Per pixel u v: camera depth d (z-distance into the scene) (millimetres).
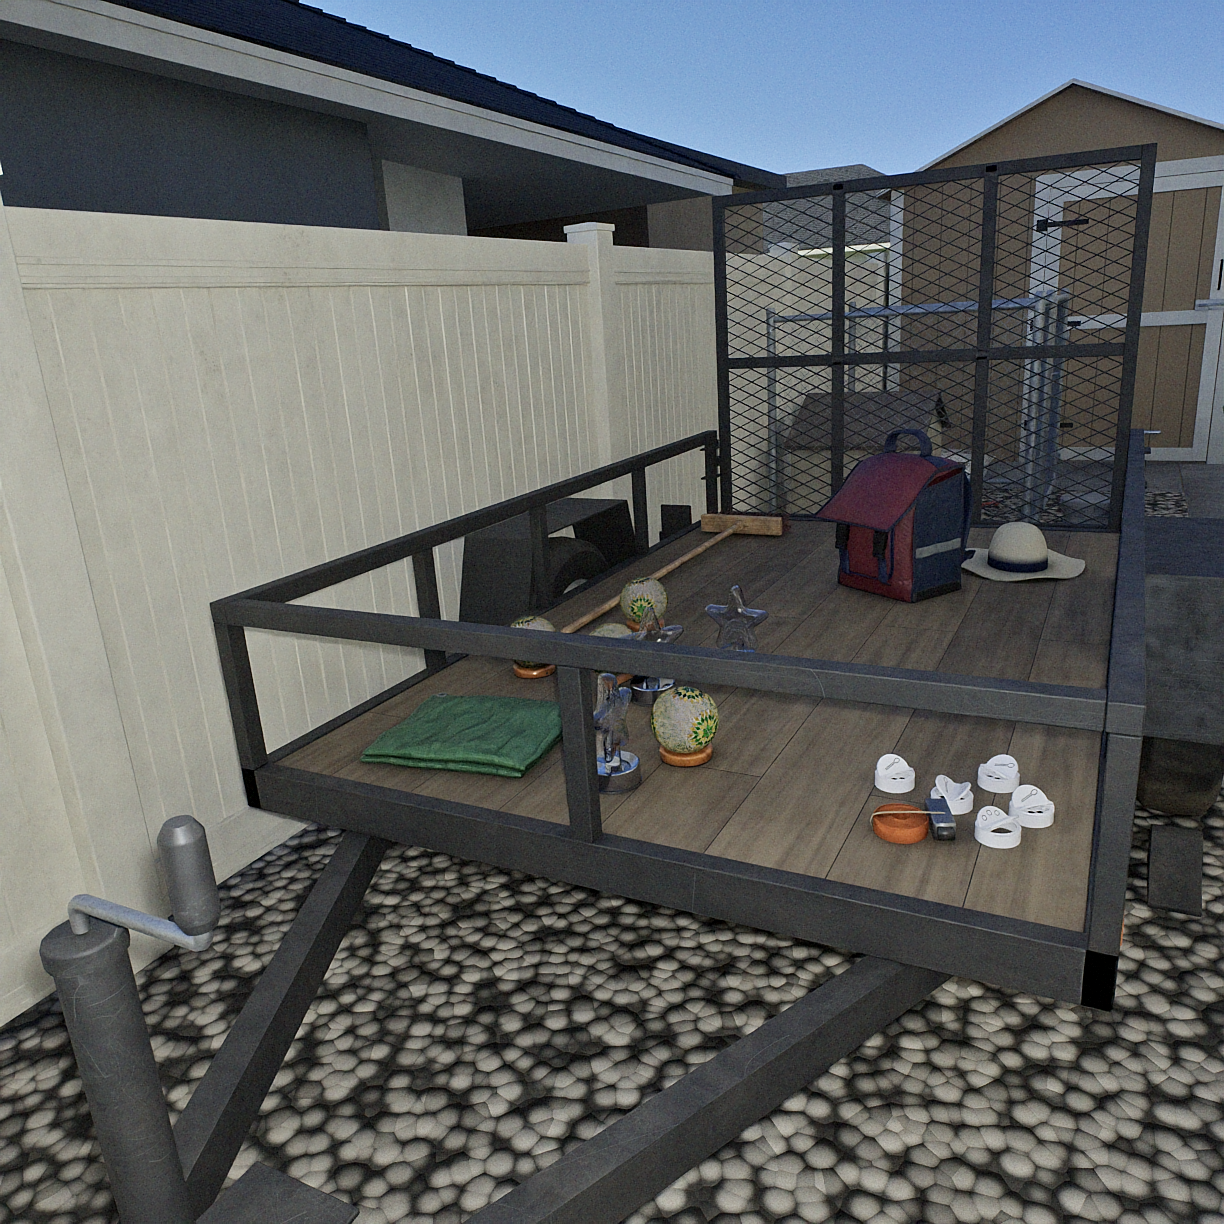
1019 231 6993
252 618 1747
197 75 5510
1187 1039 1699
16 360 1732
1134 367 3125
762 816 1593
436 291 2827
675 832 1561
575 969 1985
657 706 1781
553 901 2221
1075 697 1134
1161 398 6879
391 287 2657
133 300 1980
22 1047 1865
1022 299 6035
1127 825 1148
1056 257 6906
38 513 1790
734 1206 1439
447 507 2964
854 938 1365
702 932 2076
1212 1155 1472
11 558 1775
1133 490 2229
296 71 5682
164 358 2056
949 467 2596
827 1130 1560
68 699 1872
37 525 1790
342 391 2525
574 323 3533
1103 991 1221
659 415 4236
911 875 1404
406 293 2715
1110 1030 1730
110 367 1948
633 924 2119
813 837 1520
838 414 3601
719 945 2030
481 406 3071
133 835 2024
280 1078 1745
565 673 1461
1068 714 1141
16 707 1837
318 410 2456
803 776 1718
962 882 1380
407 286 2714
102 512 1959
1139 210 2997
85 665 1897
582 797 1517
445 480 2939
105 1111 806
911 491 2568
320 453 2474
